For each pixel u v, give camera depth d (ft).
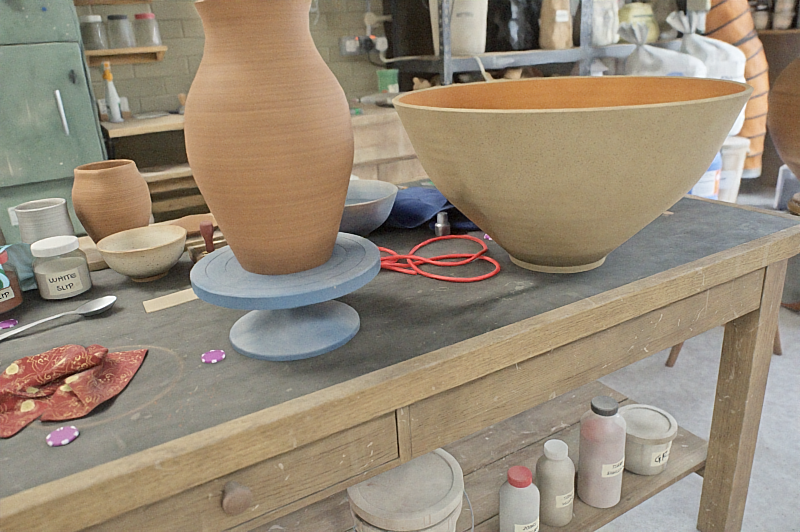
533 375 2.978
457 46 9.419
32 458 2.002
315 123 2.253
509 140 2.546
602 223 2.816
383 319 2.850
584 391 5.522
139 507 2.116
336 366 2.463
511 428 5.072
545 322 2.717
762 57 12.467
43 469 1.945
